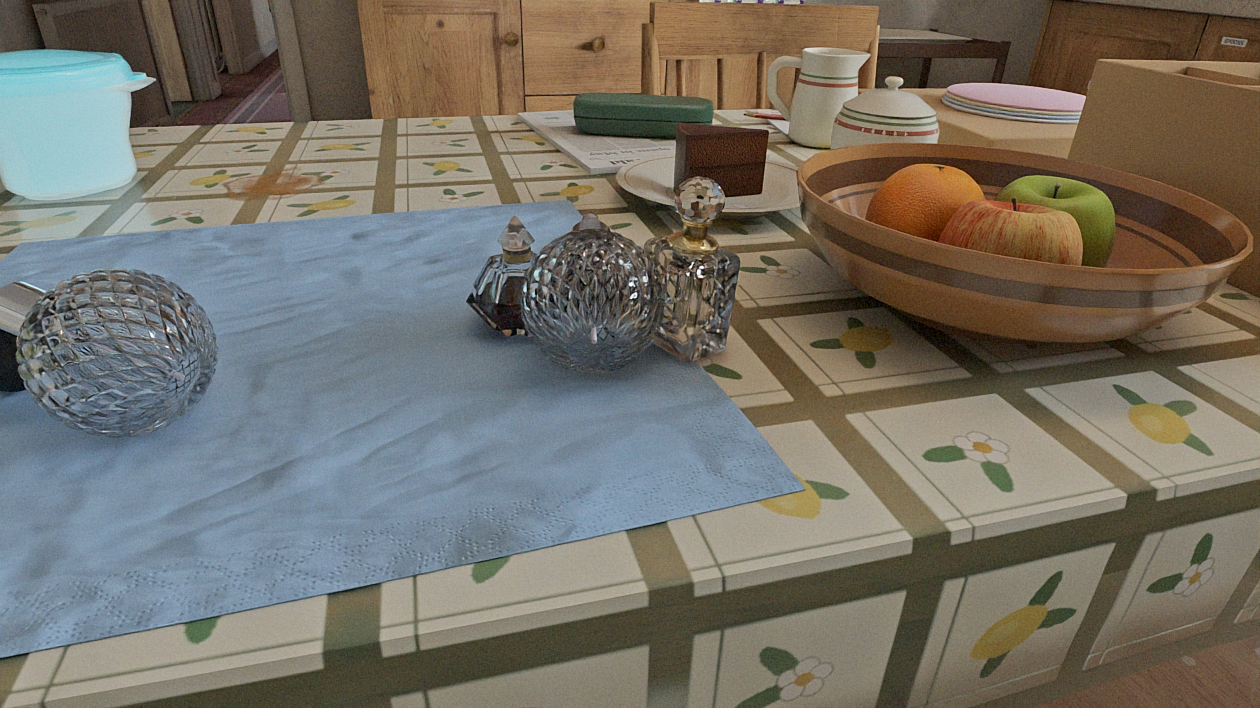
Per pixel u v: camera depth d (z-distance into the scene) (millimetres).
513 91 1913
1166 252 443
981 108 846
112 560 249
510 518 275
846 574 278
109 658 216
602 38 1883
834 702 301
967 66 2722
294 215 573
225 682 215
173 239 518
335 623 233
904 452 320
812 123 804
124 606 232
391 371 366
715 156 603
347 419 328
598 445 317
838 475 304
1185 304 349
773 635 269
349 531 266
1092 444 332
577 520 275
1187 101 520
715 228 572
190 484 286
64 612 229
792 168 668
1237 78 574
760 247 544
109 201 599
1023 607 307
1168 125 536
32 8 2653
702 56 1080
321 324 409
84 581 240
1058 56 2106
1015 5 2654
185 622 229
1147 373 388
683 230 368
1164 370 396
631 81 1982
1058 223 377
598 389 357
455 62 1842
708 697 277
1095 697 547
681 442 320
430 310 428
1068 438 336
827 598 282
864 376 377
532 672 244
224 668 215
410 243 523
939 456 318
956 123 798
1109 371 393
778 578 260
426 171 693
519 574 251
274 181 659
